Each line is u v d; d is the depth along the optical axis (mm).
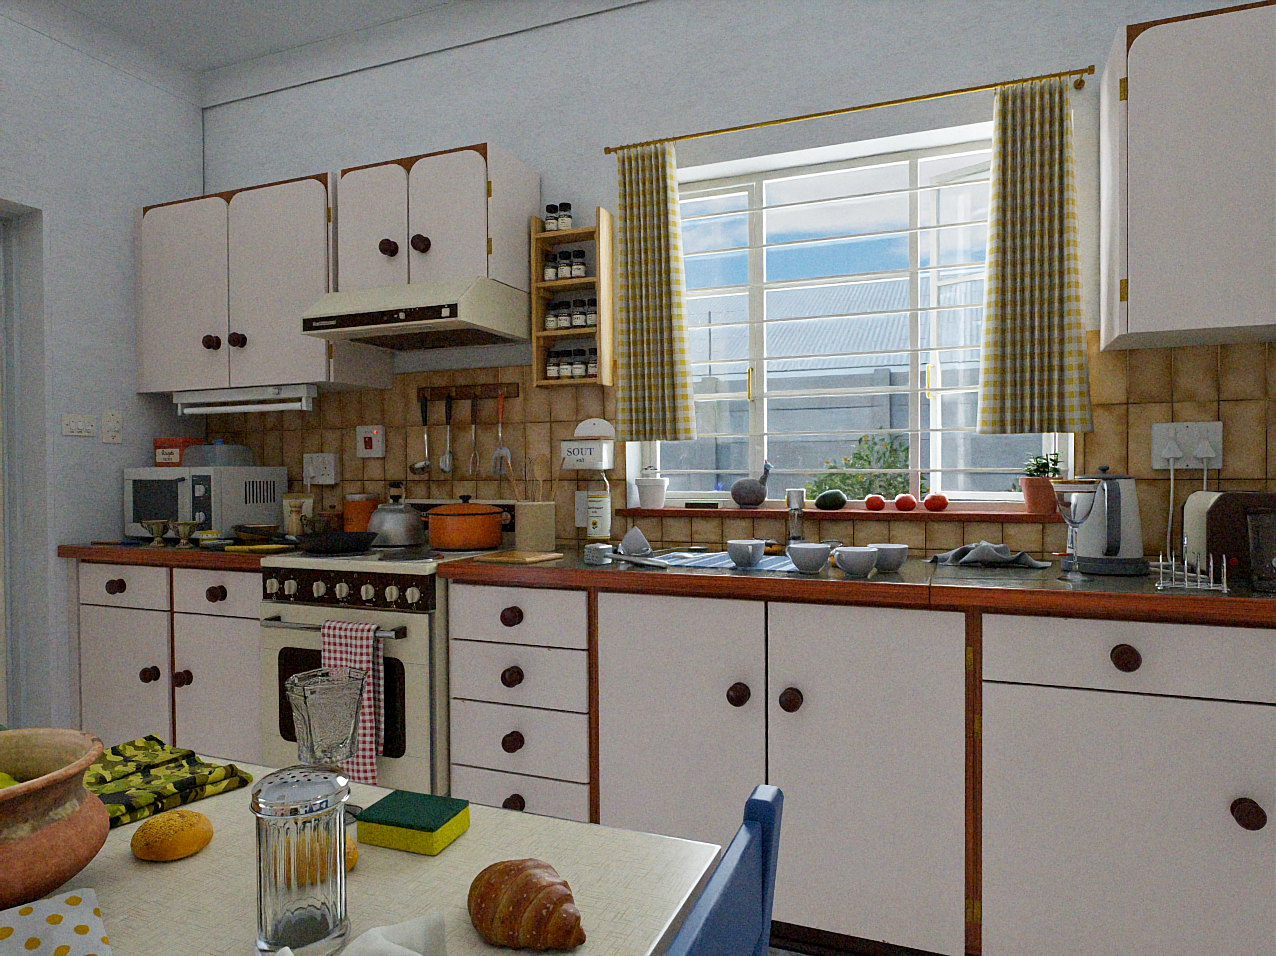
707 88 2517
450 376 2884
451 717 2220
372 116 3004
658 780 1993
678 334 2470
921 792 1761
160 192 3149
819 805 1845
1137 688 1604
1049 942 1671
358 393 3039
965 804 1745
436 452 2910
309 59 3060
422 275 2534
